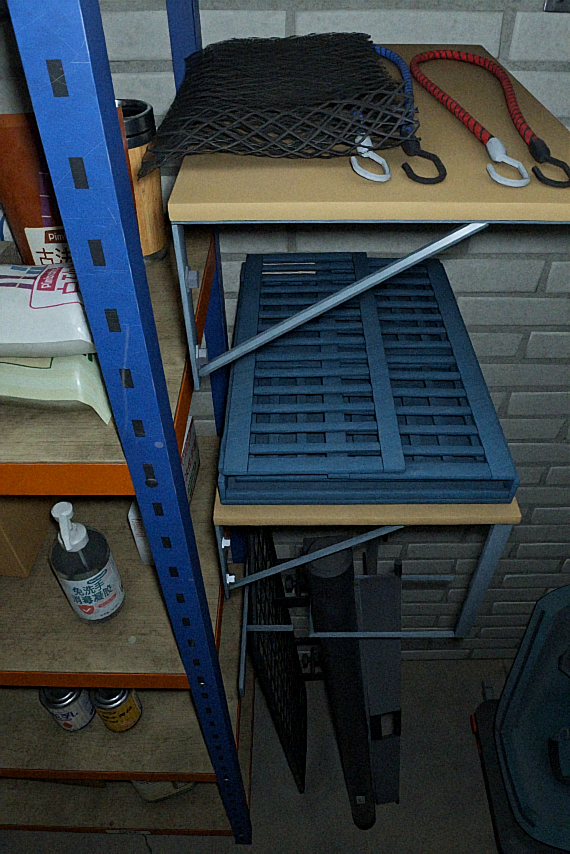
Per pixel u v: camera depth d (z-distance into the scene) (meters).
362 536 0.615
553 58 0.706
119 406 0.468
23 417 0.557
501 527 0.591
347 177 0.392
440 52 0.617
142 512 0.556
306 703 1.657
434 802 1.483
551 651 1.367
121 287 0.397
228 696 1.168
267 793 1.503
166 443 0.499
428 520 0.574
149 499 0.544
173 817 1.363
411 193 0.373
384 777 1.274
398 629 0.844
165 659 0.806
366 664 0.903
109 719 1.073
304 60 0.561
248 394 0.625
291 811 1.473
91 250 0.379
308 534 1.344
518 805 1.283
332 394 0.632
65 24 0.294
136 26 0.687
